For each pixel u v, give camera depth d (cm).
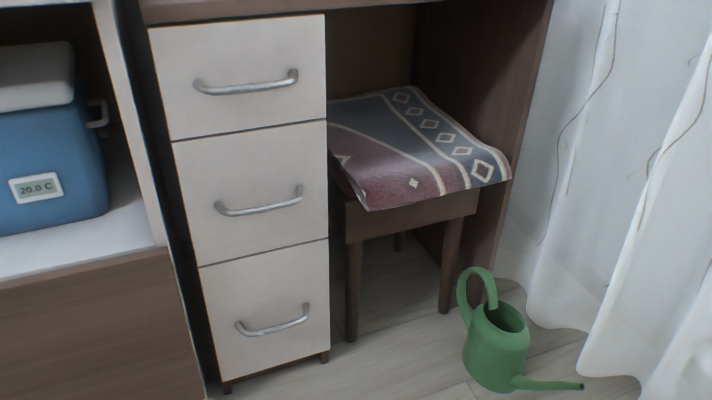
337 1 65.5
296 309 93.7
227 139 70.3
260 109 69.8
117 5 72.4
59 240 74.0
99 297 72.3
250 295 87.5
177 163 69.4
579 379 106.4
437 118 103.5
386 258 137.6
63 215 76.0
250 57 65.4
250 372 98.2
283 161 75.6
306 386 103.7
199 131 68.2
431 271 133.6
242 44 64.2
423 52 120.1
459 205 100.8
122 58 58.6
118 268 70.9
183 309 81.3
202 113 67.0
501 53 93.3
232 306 87.3
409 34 121.9
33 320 70.2
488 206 107.3
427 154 92.6
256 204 77.9
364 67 122.0
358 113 107.0
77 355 76.3
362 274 132.1
